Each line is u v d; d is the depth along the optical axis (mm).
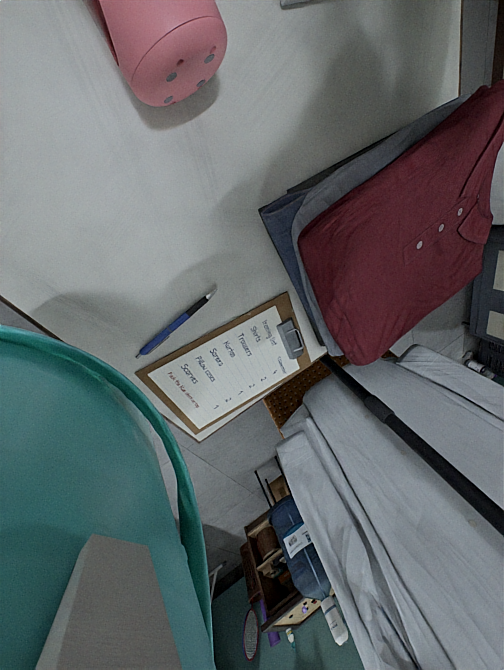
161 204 252
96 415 81
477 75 1129
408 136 275
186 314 305
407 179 242
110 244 250
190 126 234
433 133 252
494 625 291
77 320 268
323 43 248
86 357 98
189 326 323
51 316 257
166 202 253
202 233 280
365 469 443
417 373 555
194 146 242
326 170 297
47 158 206
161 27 145
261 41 228
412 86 302
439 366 538
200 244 284
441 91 320
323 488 451
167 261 278
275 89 248
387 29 265
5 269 226
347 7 243
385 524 375
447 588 311
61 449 58
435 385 529
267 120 257
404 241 304
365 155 275
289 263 298
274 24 226
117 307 278
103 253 251
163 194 249
